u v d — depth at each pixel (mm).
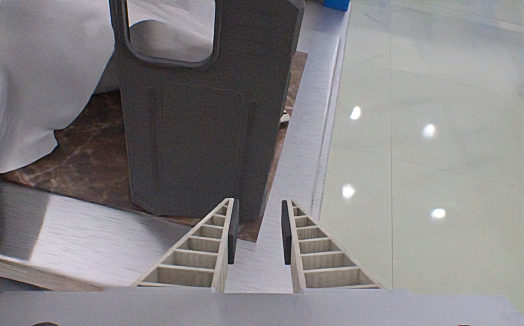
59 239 253
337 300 86
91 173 288
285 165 325
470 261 1202
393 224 1259
